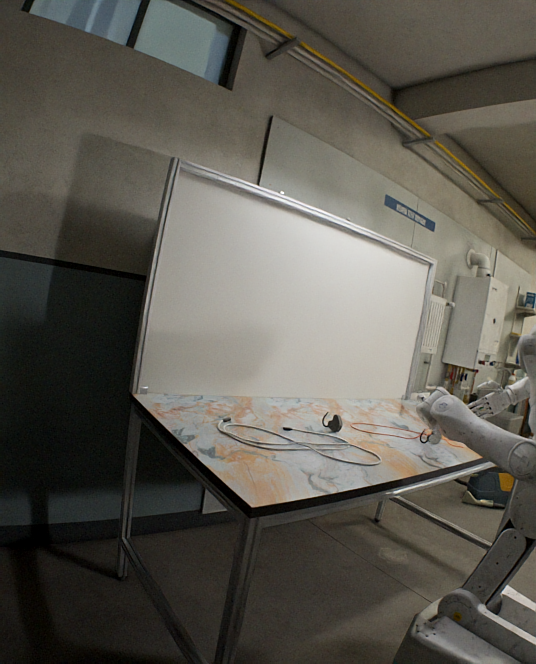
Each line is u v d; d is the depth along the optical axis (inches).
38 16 46.82
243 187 60.77
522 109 71.27
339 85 78.91
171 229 56.66
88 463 64.44
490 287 114.32
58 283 57.62
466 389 134.99
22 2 44.91
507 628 35.09
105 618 48.53
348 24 72.50
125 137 59.56
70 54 51.37
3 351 54.03
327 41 79.66
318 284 73.83
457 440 38.78
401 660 37.69
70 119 53.90
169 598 56.45
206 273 60.95
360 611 60.47
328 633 54.26
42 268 55.80
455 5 58.59
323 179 84.23
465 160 119.48
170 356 59.70
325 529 88.36
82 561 59.76
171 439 43.51
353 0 64.62
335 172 85.95
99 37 53.23
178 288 58.77
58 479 61.52
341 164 86.64
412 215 104.49
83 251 59.13
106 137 57.78
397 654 38.75
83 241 58.86
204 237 59.80
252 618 55.55
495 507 110.14
